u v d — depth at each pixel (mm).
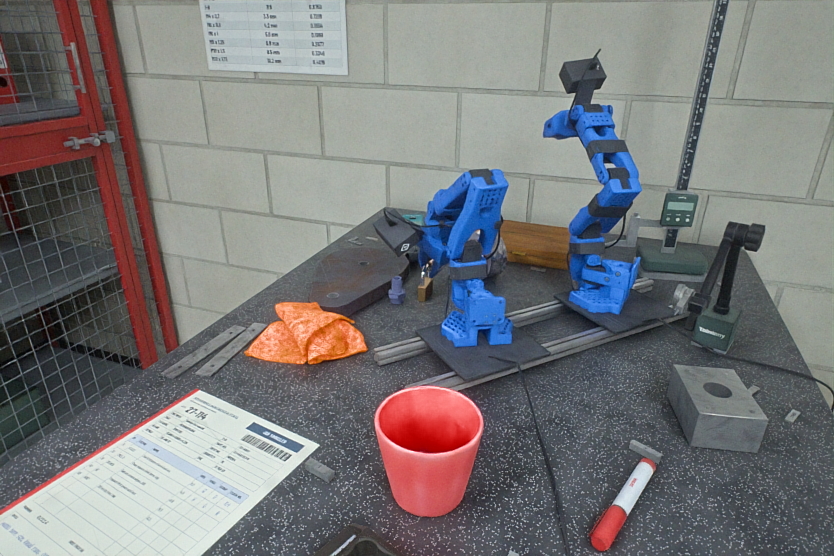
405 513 544
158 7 1563
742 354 826
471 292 817
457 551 505
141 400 707
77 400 1975
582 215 874
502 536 521
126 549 503
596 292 923
